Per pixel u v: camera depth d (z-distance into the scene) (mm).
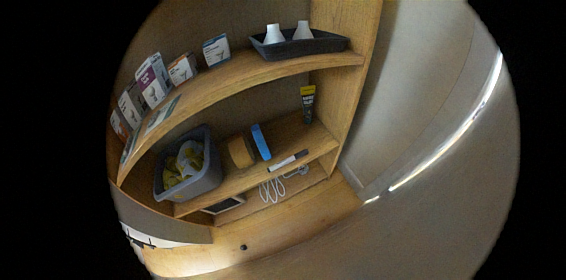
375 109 370
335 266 109
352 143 562
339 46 184
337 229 386
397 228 110
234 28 191
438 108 185
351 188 696
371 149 460
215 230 493
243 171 362
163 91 124
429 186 137
